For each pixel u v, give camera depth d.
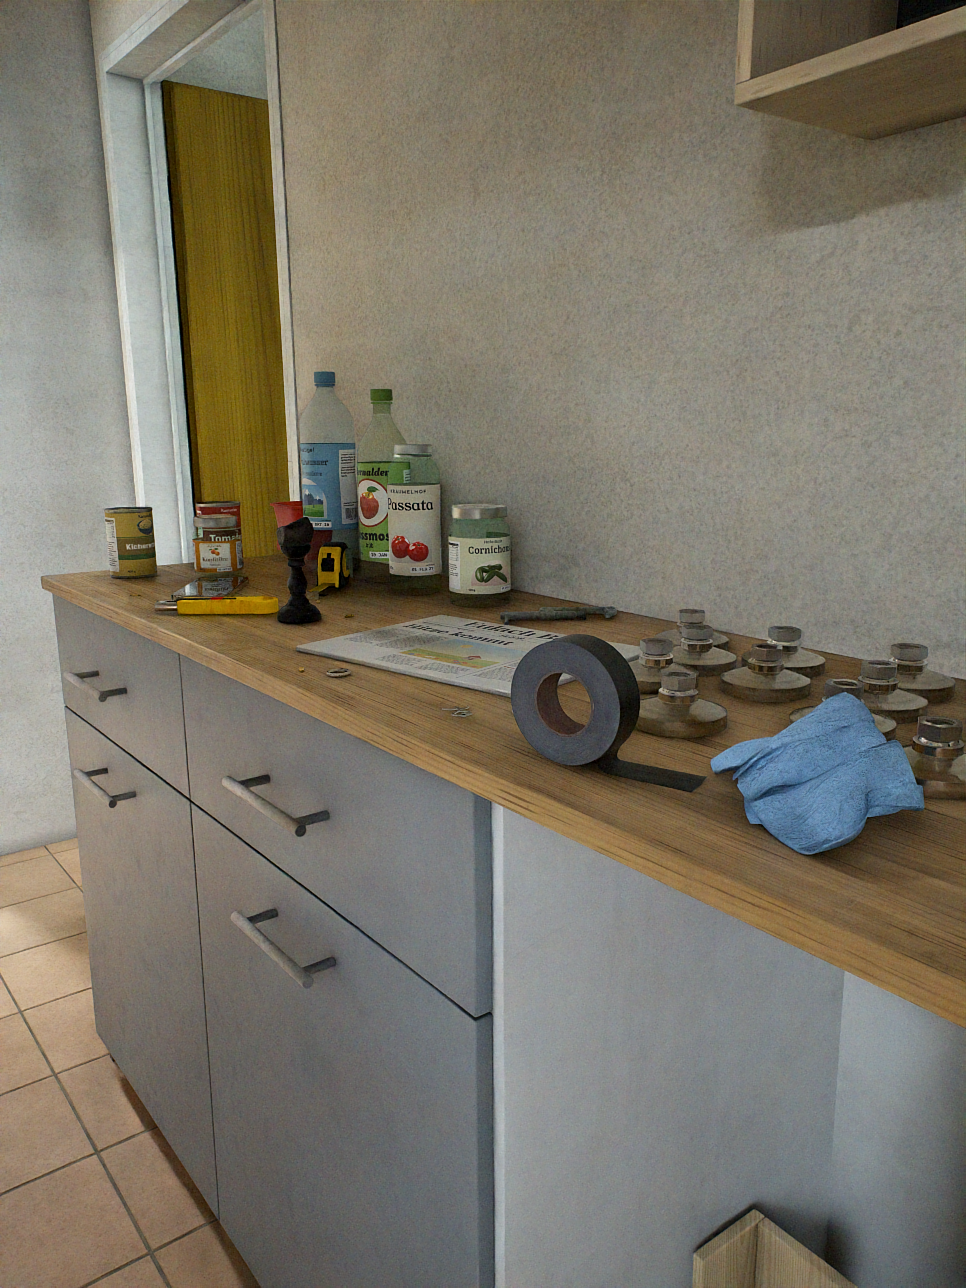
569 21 1.259
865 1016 1.106
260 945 1.031
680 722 0.794
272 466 2.906
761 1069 1.050
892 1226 1.119
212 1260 1.426
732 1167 1.048
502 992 0.803
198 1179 1.463
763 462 1.118
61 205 2.561
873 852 0.586
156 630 1.247
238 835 1.157
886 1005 1.083
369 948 0.934
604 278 1.271
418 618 1.285
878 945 0.484
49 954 2.238
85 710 1.606
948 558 0.966
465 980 0.807
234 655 1.089
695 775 0.707
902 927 0.500
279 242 1.919
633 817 0.638
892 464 0.998
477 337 1.490
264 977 1.153
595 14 1.224
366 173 1.662
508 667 1.002
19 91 2.466
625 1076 0.915
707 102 1.113
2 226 2.491
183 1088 1.463
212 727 1.175
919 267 0.950
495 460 1.497
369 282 1.701
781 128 1.045
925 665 0.911
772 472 1.111
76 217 2.586
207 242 2.692
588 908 0.846
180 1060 1.456
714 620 1.205
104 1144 1.653
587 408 1.327
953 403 0.942
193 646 1.154
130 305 2.615
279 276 1.938
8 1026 1.977
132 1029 1.644
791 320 1.066
